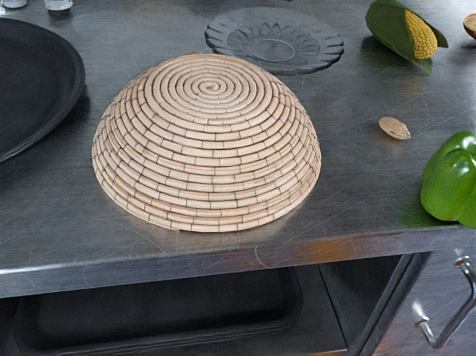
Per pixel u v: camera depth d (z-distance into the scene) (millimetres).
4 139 488
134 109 433
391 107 586
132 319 732
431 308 618
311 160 460
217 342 741
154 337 693
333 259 448
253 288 788
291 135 439
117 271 402
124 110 442
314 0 816
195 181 402
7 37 639
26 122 511
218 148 405
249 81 464
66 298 751
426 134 550
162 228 419
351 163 502
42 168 465
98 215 425
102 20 707
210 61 486
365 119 564
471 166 393
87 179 458
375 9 692
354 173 491
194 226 411
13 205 427
